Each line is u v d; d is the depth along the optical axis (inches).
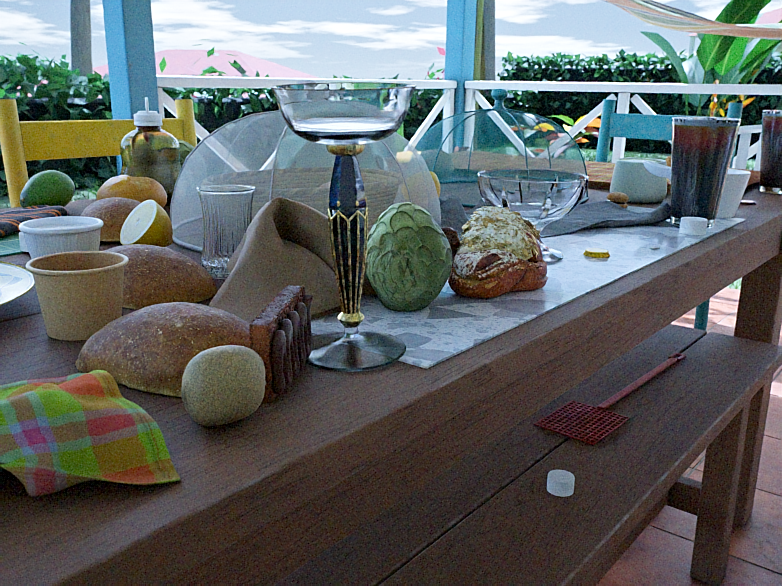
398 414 19.31
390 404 19.42
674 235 41.09
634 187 51.88
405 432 19.71
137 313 21.28
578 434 44.76
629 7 132.40
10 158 51.37
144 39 104.41
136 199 43.09
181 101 60.16
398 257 25.58
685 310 45.02
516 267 28.61
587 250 35.95
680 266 34.98
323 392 20.08
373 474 23.15
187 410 17.62
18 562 13.02
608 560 52.32
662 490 40.33
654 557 63.44
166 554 14.20
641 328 39.63
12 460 14.76
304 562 21.31
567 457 42.01
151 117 46.55
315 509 21.26
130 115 105.04
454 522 35.80
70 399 16.16
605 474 40.30
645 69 467.37
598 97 492.56
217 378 17.14
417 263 25.58
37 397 15.71
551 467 40.89
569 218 44.87
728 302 137.22
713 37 245.66
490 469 40.54
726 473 57.52
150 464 16.05
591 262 34.67
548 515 36.40
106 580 13.26
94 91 280.31
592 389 51.32
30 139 52.27
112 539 13.66
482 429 28.08
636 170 51.69
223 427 18.00
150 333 20.28
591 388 51.49
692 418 47.24
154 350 19.93
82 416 16.00
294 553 20.90
